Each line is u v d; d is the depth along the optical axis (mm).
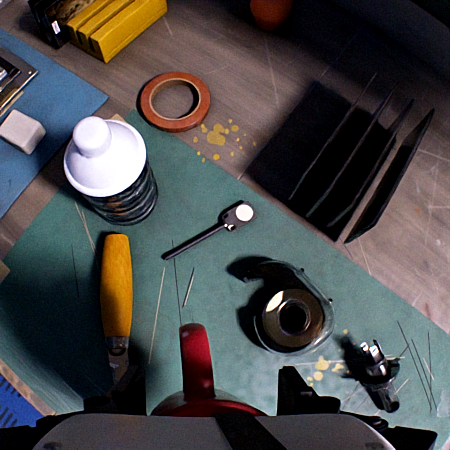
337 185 406
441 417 335
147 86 419
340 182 408
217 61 446
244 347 353
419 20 416
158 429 94
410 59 470
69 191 389
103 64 439
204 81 436
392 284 378
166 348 349
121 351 324
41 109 414
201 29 461
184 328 191
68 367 338
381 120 435
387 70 460
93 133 257
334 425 97
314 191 403
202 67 442
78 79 427
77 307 355
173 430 93
